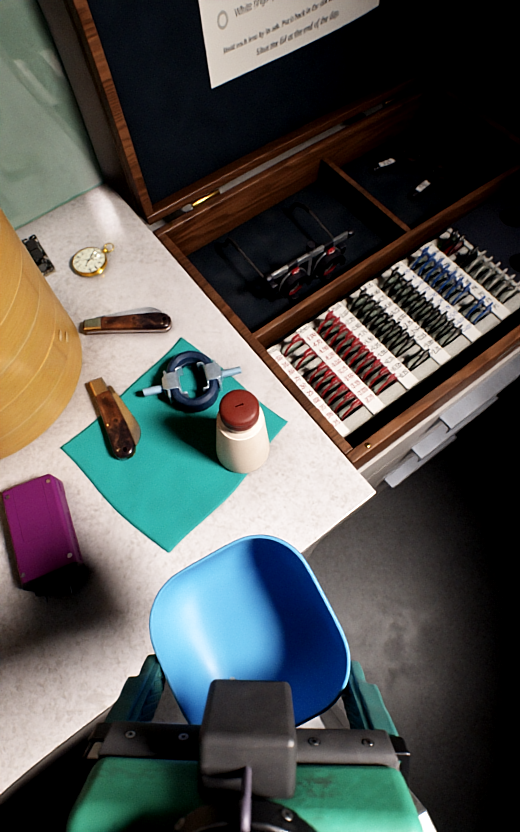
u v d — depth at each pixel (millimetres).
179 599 284
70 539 454
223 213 721
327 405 619
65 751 973
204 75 583
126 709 209
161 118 591
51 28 507
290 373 634
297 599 283
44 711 420
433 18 744
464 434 1495
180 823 132
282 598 286
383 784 151
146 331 570
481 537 1370
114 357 564
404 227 705
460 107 787
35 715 419
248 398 417
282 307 701
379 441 547
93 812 138
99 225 646
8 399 451
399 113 797
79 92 565
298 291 712
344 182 752
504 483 1432
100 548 476
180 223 683
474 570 1335
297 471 505
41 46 511
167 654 260
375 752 168
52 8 499
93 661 436
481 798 1128
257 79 631
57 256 625
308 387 625
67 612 453
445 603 1302
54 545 450
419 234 712
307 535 478
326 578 1330
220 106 628
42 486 473
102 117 606
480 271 700
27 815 1127
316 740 174
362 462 583
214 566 286
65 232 642
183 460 511
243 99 641
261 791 143
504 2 938
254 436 434
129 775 152
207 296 634
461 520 1390
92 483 502
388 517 1395
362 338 654
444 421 694
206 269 730
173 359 533
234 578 291
